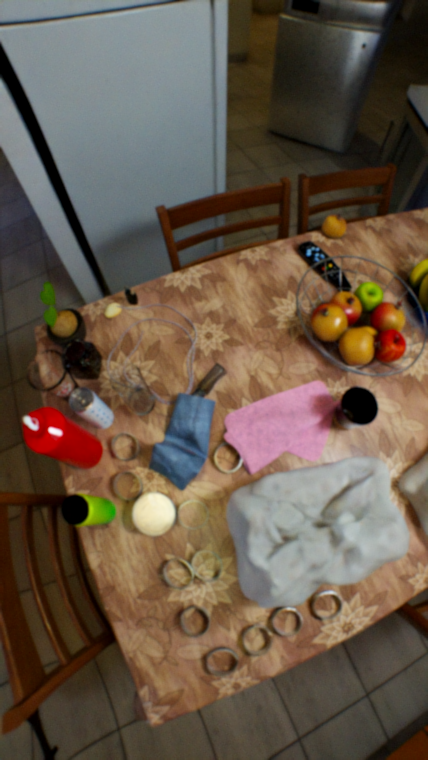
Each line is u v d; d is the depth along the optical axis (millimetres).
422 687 1066
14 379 1620
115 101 840
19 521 1348
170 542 640
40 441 499
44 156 1084
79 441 582
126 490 680
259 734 1017
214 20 748
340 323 691
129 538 642
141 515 620
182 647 556
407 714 1034
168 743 1007
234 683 526
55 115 799
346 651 1135
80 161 975
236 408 749
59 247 1297
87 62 717
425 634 553
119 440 721
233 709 1054
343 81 1836
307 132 2307
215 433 727
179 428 705
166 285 879
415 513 651
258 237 1976
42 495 705
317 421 705
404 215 1015
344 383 770
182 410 705
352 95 1898
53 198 1082
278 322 834
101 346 810
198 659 547
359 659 1118
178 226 902
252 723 1033
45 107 767
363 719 1030
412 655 1111
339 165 2333
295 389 761
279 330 825
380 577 602
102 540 639
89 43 687
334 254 926
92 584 1256
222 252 1049
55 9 624
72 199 1095
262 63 3303
